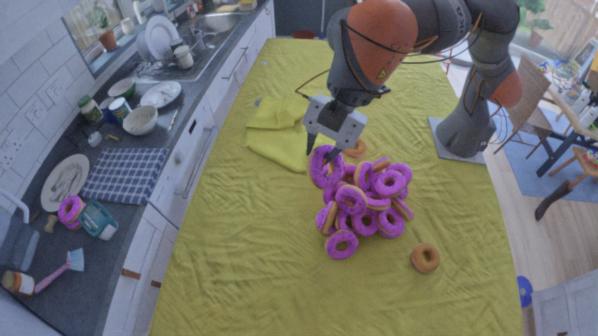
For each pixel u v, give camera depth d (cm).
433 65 146.3
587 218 151.5
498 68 58.8
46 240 57.5
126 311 61.7
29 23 35.5
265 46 155.1
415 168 95.6
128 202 66.4
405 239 78.4
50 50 63.3
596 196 164.9
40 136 67.5
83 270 53.6
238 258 75.2
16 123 55.1
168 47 111.0
